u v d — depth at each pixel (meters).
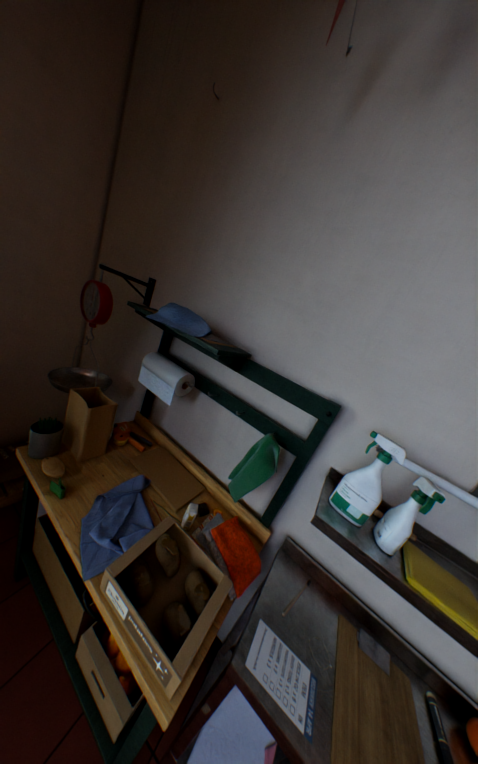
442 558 0.604
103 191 1.325
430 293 0.601
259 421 0.856
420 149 0.593
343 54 0.671
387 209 0.638
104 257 1.418
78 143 1.153
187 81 0.984
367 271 0.674
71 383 1.157
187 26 0.965
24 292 1.257
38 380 1.524
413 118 0.596
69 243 1.313
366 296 0.679
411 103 0.597
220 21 0.880
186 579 0.632
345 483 0.599
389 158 0.629
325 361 0.754
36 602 1.034
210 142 0.941
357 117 0.662
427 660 0.656
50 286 1.337
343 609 0.742
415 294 0.617
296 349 0.803
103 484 0.834
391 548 0.527
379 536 0.553
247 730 0.826
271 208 0.819
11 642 0.910
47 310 1.380
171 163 1.065
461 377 0.579
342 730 0.495
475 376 0.565
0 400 1.406
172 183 1.070
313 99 0.722
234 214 0.902
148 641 0.474
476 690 0.603
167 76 1.044
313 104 0.723
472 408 0.572
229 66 0.872
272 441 0.733
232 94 0.873
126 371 1.370
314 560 0.818
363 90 0.650
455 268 0.572
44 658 0.906
